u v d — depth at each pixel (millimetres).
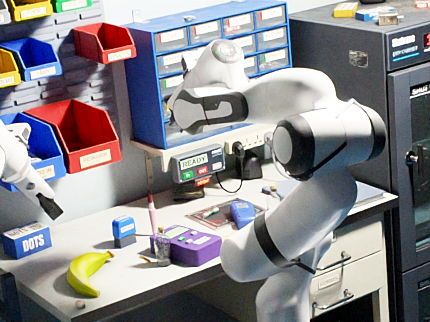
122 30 2736
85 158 2605
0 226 2790
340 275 2763
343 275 2769
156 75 2759
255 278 2069
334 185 1871
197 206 2884
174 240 2543
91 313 2321
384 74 2756
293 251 2012
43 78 2758
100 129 2714
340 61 2892
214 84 2205
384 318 2935
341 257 2751
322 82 1908
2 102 2707
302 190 1911
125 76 2911
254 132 2972
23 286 2503
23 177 2172
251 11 2909
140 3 2888
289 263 2054
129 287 2418
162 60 2761
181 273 2464
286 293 2124
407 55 2771
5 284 2464
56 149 2582
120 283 2444
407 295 2942
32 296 2468
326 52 2932
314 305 2722
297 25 3011
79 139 2841
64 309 2341
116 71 2891
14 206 2801
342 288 2777
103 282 2459
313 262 2120
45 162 2544
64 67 2794
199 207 2875
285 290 2129
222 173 3134
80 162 2598
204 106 2106
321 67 2969
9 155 2119
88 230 2792
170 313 3179
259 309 2146
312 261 2118
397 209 2857
